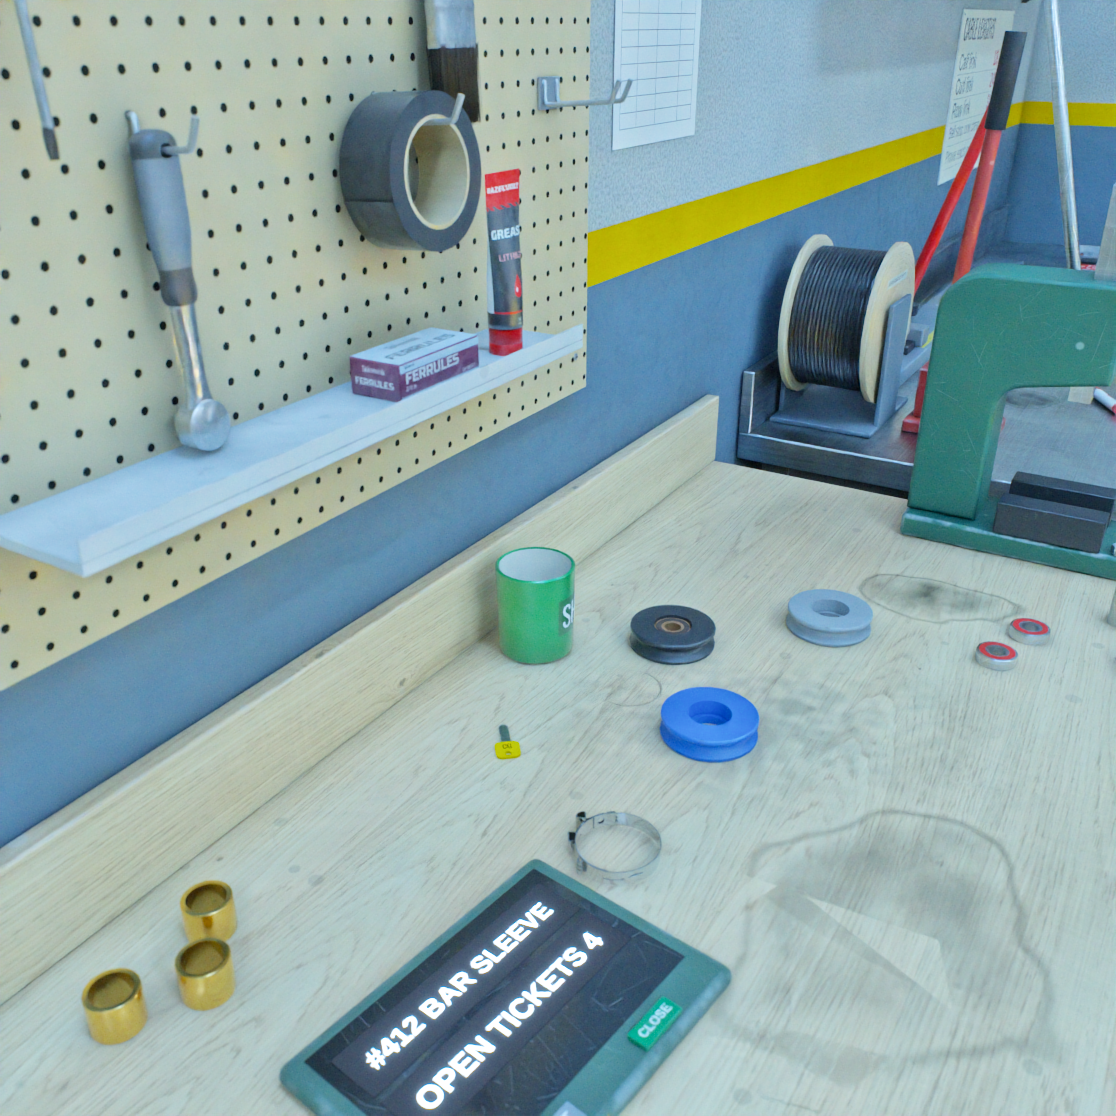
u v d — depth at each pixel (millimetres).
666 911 802
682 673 1095
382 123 782
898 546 1359
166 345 716
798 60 1608
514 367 905
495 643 1150
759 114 1529
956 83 2425
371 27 810
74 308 651
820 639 1142
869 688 1070
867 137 1975
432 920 795
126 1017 694
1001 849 861
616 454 1370
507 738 993
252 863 849
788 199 1703
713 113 1401
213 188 719
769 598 1237
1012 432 1735
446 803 914
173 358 723
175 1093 666
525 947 749
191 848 848
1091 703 1045
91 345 667
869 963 757
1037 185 3216
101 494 668
